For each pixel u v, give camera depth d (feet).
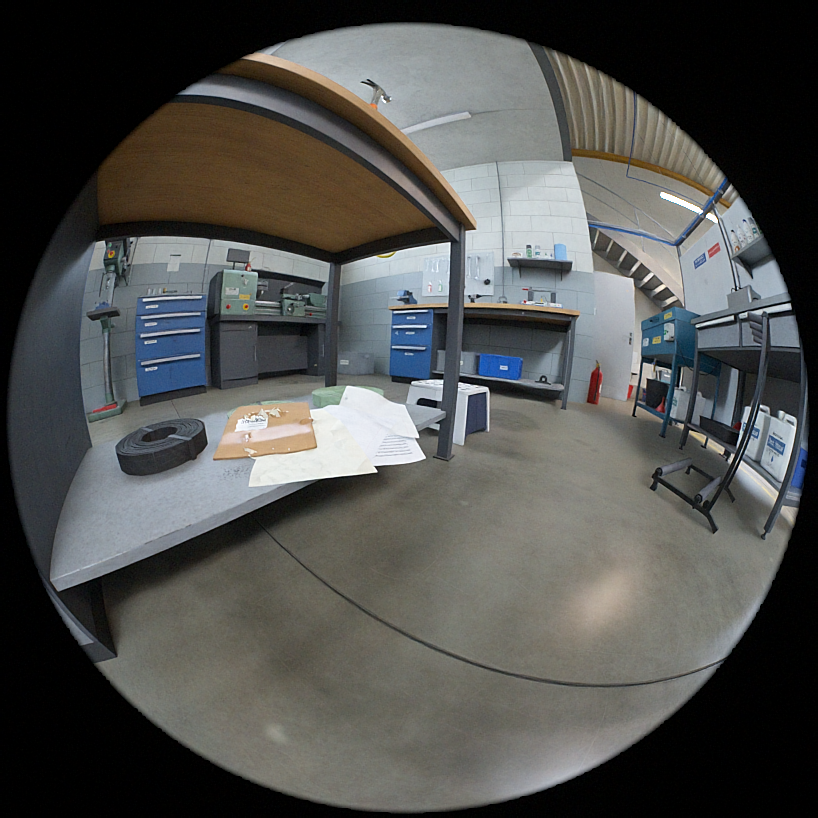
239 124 0.352
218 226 1.491
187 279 5.411
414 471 2.418
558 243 6.293
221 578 0.896
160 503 0.674
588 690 0.324
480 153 5.703
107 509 0.457
